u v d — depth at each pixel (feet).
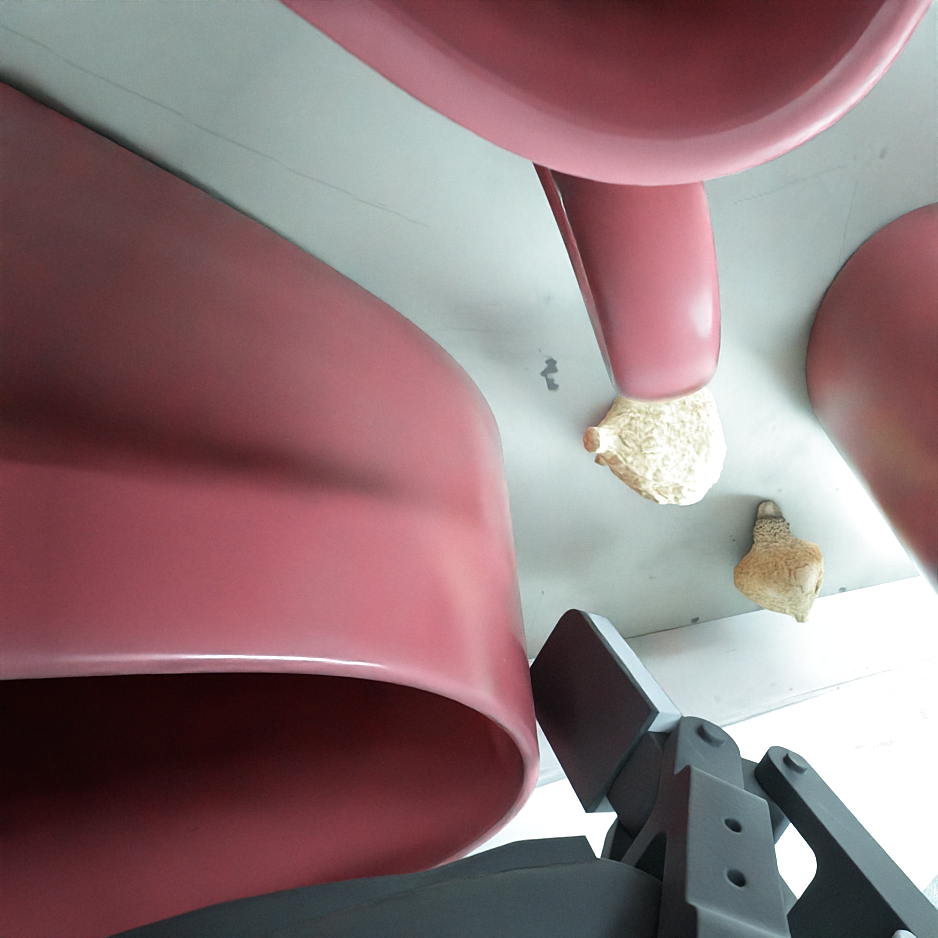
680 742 0.296
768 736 0.701
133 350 0.279
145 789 0.392
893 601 0.889
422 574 0.276
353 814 0.390
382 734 0.422
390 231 0.392
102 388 0.262
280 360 0.311
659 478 0.478
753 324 0.516
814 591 0.698
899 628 0.854
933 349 0.417
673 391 0.257
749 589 0.680
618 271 0.198
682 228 0.196
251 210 0.382
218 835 0.382
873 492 0.503
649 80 0.165
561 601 0.666
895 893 0.293
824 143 0.438
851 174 0.459
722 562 0.726
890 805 0.670
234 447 0.264
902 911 0.281
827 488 0.705
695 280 0.210
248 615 0.219
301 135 0.369
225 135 0.369
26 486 0.228
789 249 0.481
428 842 0.373
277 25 0.354
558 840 0.197
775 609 0.707
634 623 0.744
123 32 0.355
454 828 0.373
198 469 0.251
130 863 0.374
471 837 0.364
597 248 0.193
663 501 0.514
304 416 0.293
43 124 0.351
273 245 0.374
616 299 0.205
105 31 0.355
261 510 0.248
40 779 0.389
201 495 0.243
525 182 0.392
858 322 0.479
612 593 0.689
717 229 0.448
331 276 0.386
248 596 0.224
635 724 0.320
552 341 0.459
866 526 0.790
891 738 0.718
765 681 0.751
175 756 0.403
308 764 0.408
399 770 0.405
